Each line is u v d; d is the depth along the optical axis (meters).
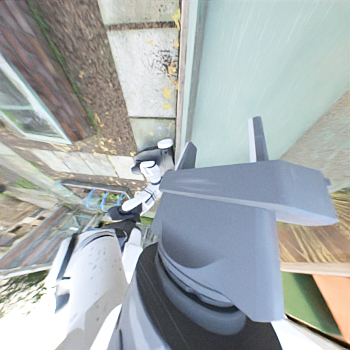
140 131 1.114
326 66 0.168
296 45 0.157
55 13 0.568
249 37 0.159
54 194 3.060
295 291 0.257
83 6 0.541
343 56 0.158
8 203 3.929
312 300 0.227
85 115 1.014
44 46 0.646
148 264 0.055
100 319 0.072
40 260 3.021
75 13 0.562
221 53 0.177
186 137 0.263
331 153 0.207
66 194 2.903
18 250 2.543
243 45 0.166
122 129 1.122
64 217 3.680
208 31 0.160
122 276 0.117
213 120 0.267
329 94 0.194
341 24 0.137
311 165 0.241
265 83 0.198
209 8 0.143
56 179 2.260
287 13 0.137
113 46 0.650
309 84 0.189
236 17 0.146
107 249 0.146
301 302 0.240
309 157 0.245
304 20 0.139
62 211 3.594
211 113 0.255
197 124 0.281
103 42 0.641
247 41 0.162
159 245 0.059
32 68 0.608
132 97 0.872
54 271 0.134
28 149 1.577
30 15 0.569
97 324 0.069
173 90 0.802
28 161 1.849
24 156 1.742
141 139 1.190
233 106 0.236
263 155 0.051
